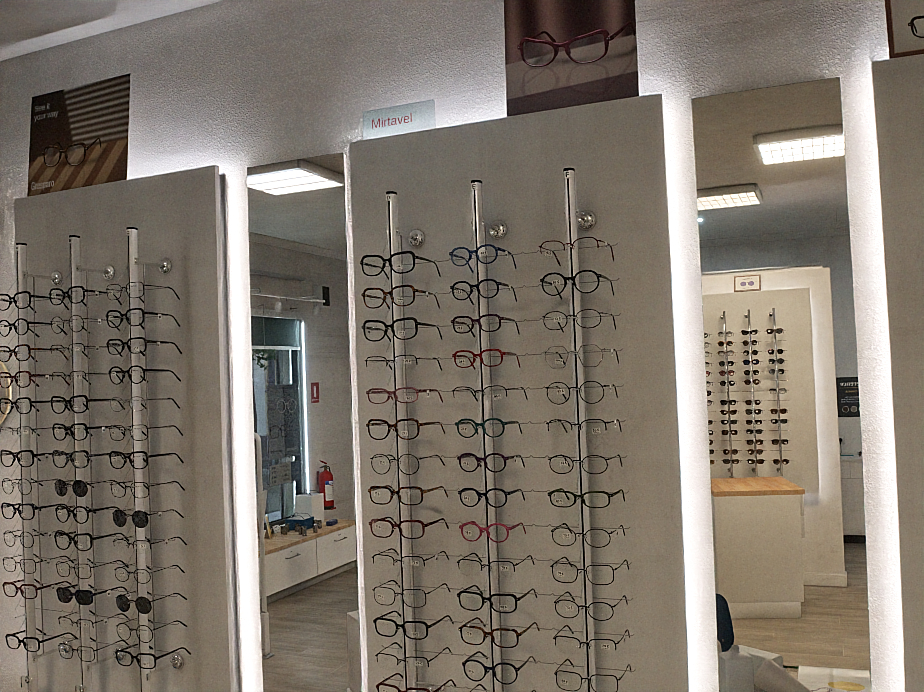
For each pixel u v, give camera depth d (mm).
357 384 2220
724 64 1964
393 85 2300
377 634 2182
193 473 2422
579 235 1998
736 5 1956
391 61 2304
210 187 2420
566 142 2015
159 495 2468
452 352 2118
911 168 1727
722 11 1968
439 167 2142
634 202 1950
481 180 2097
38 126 2723
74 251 2433
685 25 2001
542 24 2064
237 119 2499
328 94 2379
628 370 1947
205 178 2427
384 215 2200
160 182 2492
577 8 2032
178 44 2593
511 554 2046
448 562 2110
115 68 2692
